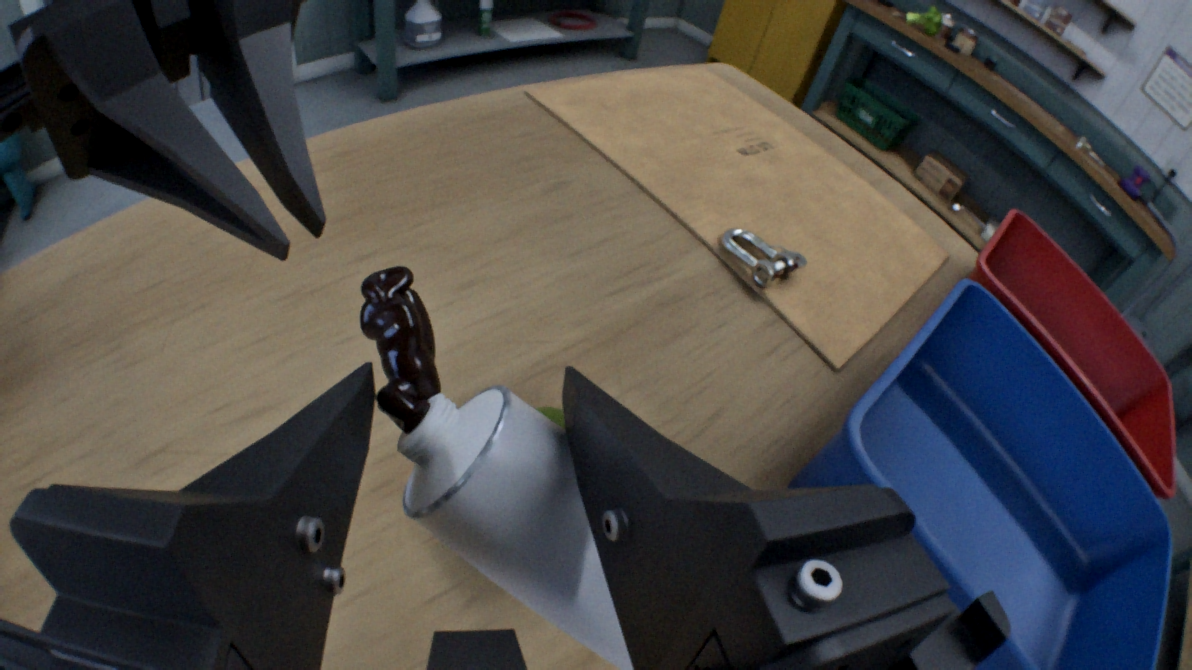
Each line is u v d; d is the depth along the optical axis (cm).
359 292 31.0
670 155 46.7
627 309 34.0
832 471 21.4
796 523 5.4
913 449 30.4
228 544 5.1
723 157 48.6
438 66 232.4
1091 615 21.1
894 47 180.9
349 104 199.1
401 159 40.2
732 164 48.1
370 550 21.8
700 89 58.9
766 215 43.5
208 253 30.7
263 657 5.5
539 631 21.0
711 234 40.1
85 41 6.3
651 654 8.2
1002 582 24.7
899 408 32.4
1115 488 23.2
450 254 34.3
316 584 7.8
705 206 42.5
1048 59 154.9
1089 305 37.6
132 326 25.8
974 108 164.2
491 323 31.3
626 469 9.0
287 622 6.5
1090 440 24.6
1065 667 19.5
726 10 255.8
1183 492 146.6
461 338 30.2
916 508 27.5
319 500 8.1
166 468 21.4
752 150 51.0
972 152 211.8
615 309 33.8
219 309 28.1
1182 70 98.6
